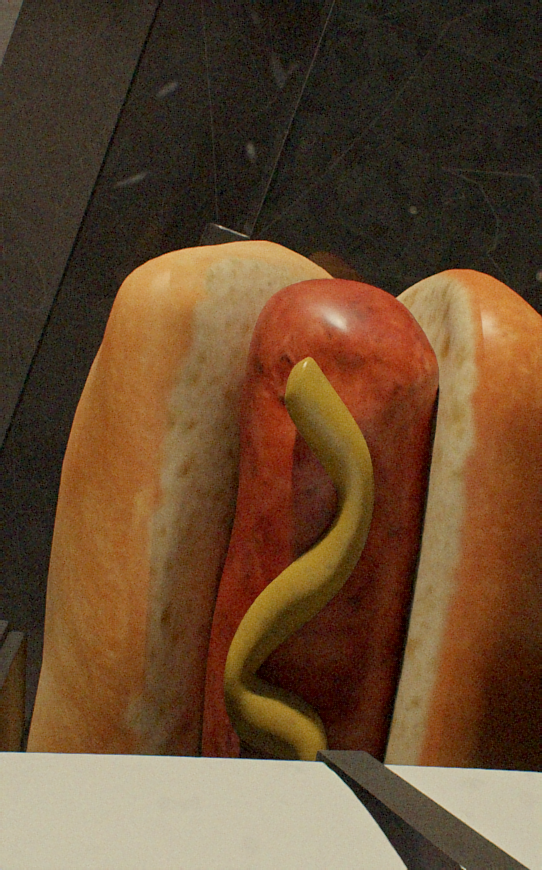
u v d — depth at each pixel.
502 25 0.370
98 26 1.252
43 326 1.266
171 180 1.262
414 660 0.253
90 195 1.260
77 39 1.252
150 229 1.264
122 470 0.255
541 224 0.374
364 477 0.244
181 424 0.255
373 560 0.252
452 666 0.252
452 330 0.252
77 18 1.251
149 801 0.189
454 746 0.254
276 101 1.262
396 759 0.256
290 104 0.396
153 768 0.204
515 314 0.250
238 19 1.256
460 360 0.248
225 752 0.260
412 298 0.273
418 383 0.248
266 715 0.252
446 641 0.251
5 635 0.274
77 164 1.258
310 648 0.253
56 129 1.256
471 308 0.250
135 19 1.253
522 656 0.255
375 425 0.246
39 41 1.251
